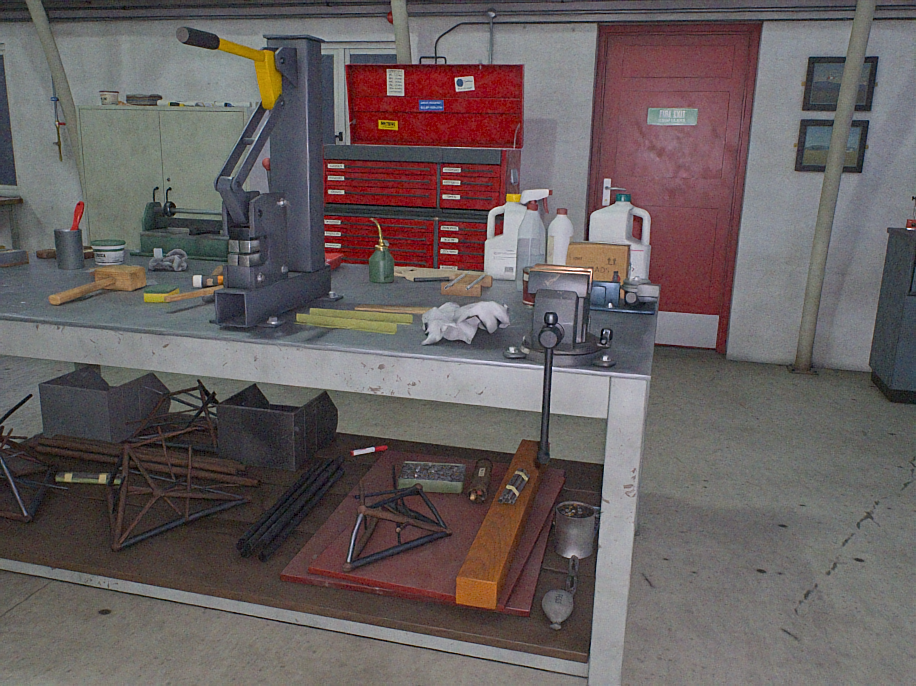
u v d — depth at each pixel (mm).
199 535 2200
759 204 4796
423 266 4458
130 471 2385
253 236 1808
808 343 4754
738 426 3832
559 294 1510
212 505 2381
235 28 5373
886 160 4571
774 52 4589
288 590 1943
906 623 2254
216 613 2216
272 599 1908
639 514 2883
